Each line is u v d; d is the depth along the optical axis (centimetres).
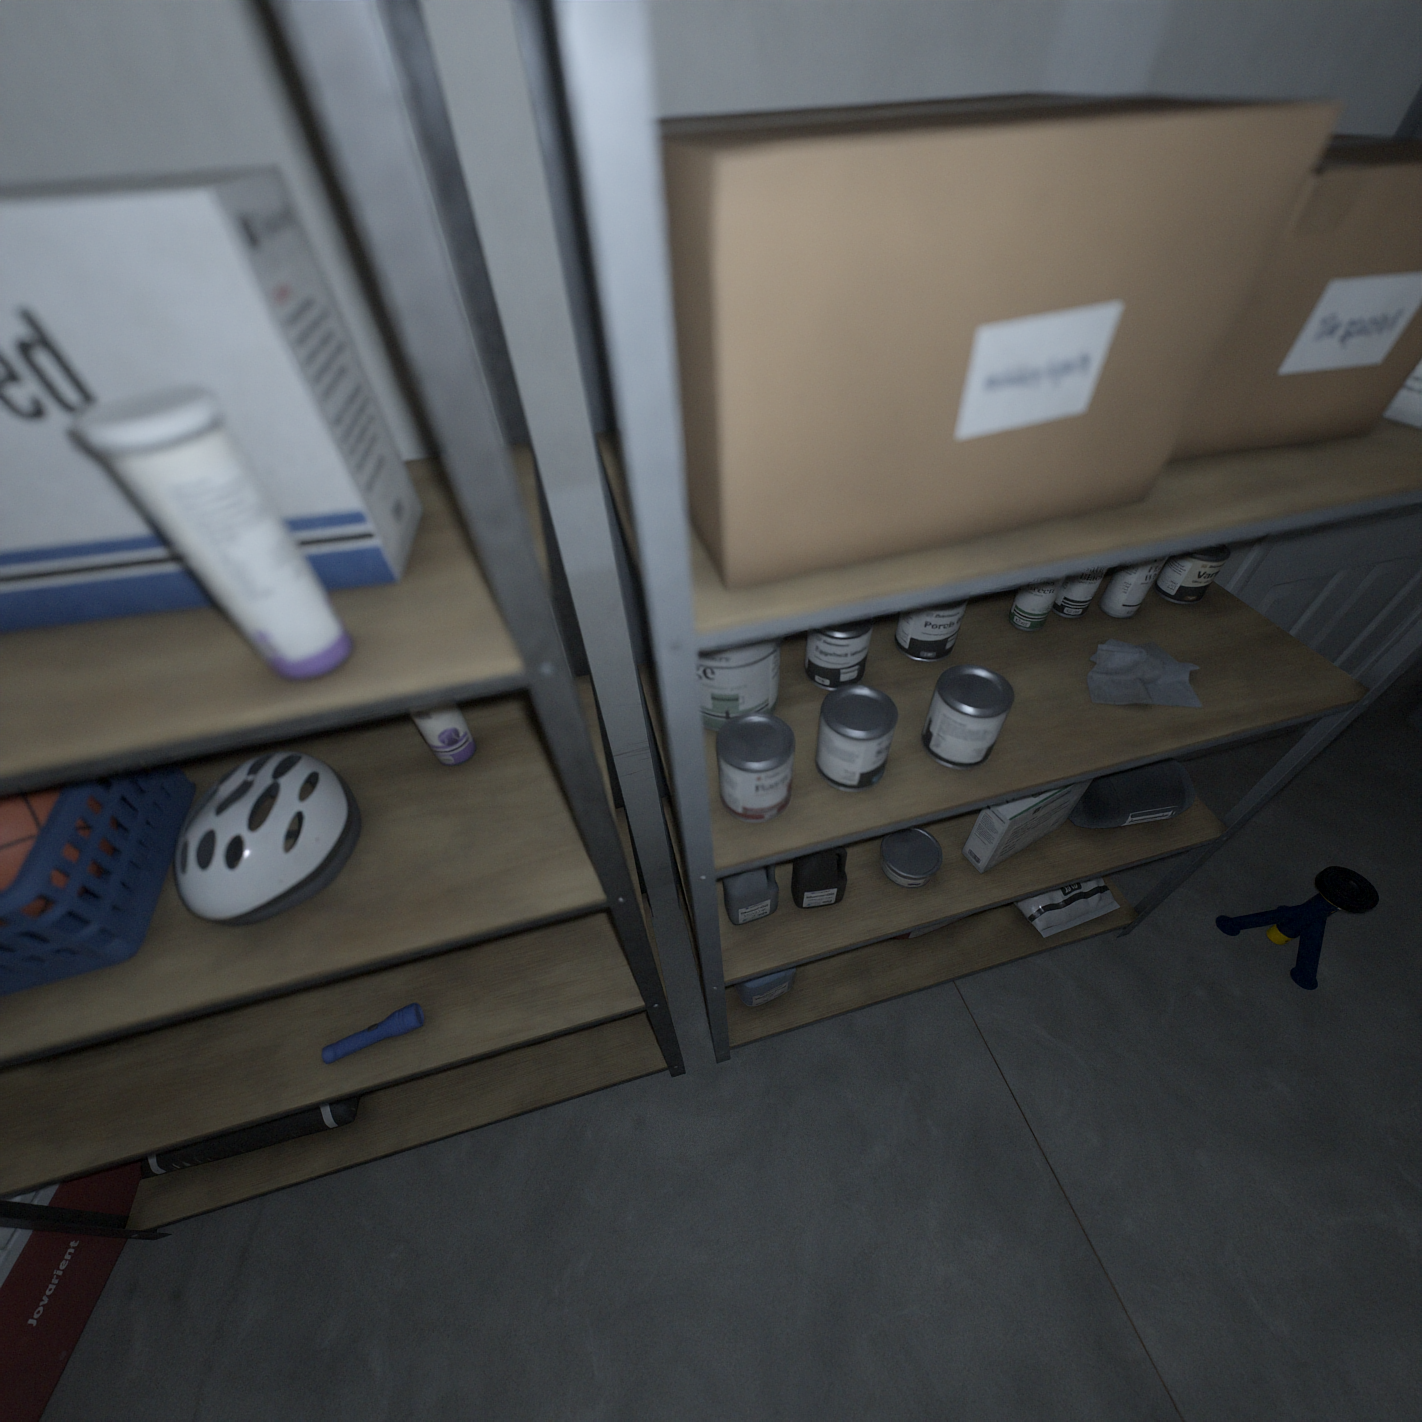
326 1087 107.3
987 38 67.7
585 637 109.9
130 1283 130.4
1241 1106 144.9
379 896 84.9
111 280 41.7
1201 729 100.1
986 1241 130.1
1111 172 42.8
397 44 56.6
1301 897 179.3
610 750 126.2
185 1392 119.2
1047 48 69.7
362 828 92.7
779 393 46.6
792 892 126.9
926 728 97.6
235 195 42.6
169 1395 119.0
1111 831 136.5
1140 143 42.1
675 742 64.9
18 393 45.2
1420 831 192.6
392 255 32.0
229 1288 129.3
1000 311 47.3
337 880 86.8
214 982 77.6
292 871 80.9
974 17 66.2
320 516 55.3
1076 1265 127.1
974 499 59.3
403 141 29.3
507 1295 127.1
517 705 109.5
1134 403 57.1
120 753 48.6
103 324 43.3
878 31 65.0
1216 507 65.5
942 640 109.9
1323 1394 113.9
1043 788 95.8
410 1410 116.6
